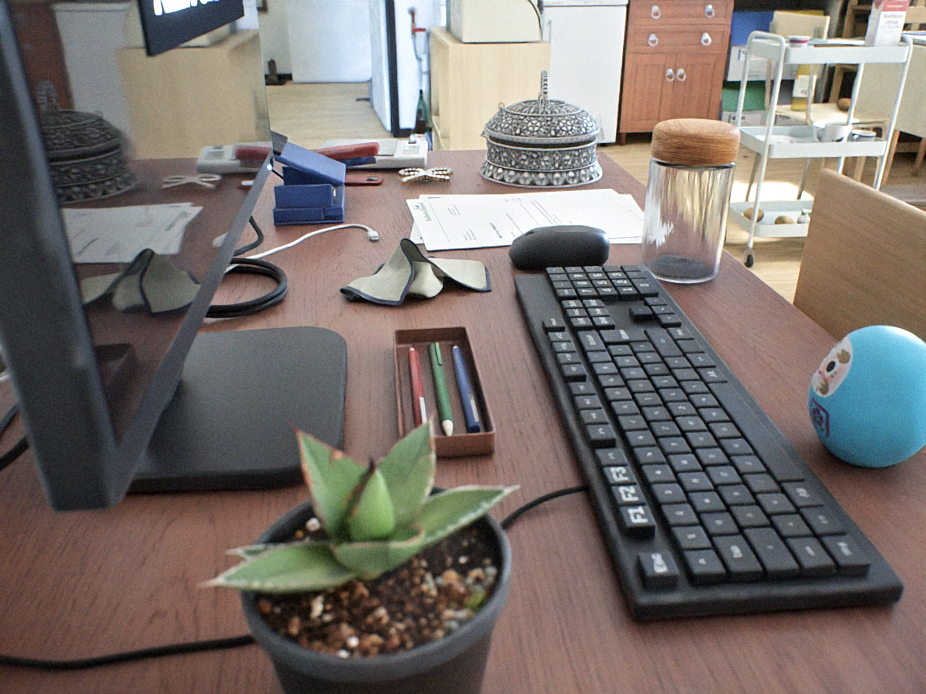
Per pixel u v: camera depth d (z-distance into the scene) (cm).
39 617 39.0
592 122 114.0
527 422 55.3
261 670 36.0
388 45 494.5
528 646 37.3
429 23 478.9
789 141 291.2
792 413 56.3
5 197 22.9
